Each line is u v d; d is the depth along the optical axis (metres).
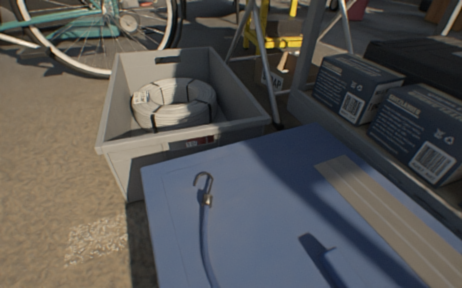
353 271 0.244
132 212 0.569
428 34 2.366
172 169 0.386
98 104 0.976
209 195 0.330
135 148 0.486
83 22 1.874
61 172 0.664
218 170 0.387
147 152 0.504
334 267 0.248
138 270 0.463
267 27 1.348
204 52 0.975
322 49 1.744
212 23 2.314
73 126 0.845
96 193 0.610
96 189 0.621
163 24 2.208
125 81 0.898
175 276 0.255
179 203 0.332
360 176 0.387
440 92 0.427
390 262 0.275
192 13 2.717
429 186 0.392
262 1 1.202
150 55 0.909
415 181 0.377
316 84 0.613
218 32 2.028
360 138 0.466
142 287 0.439
